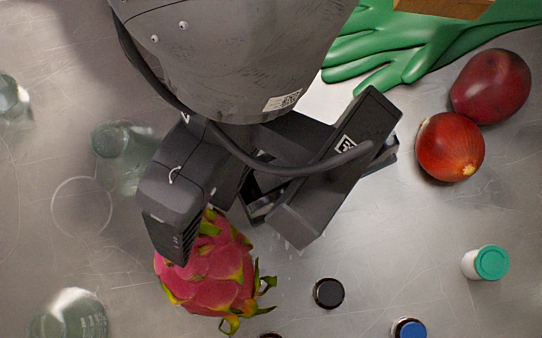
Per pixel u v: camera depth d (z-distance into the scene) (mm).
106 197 1215
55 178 1217
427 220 1213
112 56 1231
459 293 1205
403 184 1217
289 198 683
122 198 1215
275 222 693
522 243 1211
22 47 1232
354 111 737
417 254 1209
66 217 1213
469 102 1175
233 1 554
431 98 1227
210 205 1215
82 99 1226
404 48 1229
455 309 1203
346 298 1205
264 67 638
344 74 1219
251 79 648
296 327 1201
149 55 1231
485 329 1201
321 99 1226
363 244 1210
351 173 714
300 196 687
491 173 1218
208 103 674
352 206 1215
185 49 585
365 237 1211
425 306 1204
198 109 683
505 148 1221
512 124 1224
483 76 1167
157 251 821
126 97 1227
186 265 839
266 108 676
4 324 1201
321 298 1125
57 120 1224
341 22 624
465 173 1150
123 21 608
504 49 1193
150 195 720
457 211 1214
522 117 1225
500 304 1204
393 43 1222
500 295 1205
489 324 1202
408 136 1222
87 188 1216
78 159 1220
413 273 1207
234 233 851
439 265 1208
